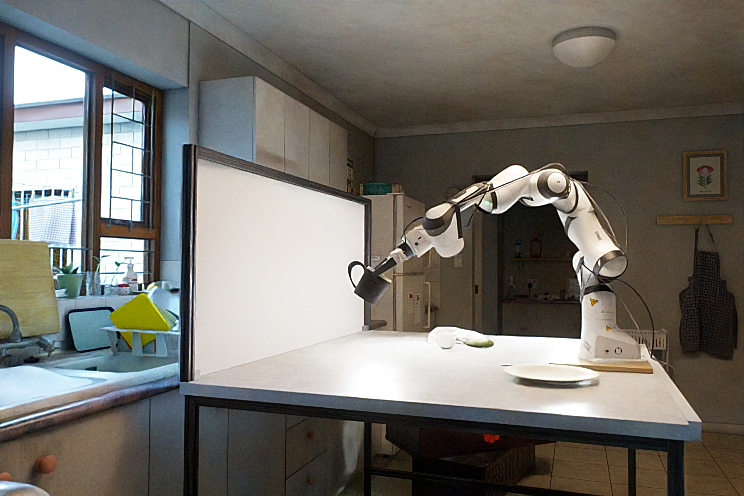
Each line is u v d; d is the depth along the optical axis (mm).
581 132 4949
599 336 2019
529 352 2345
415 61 3678
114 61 2527
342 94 4393
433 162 5341
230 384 1681
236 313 1992
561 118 4976
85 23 2290
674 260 4698
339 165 3858
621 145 4847
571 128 4975
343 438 3219
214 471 2076
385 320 3943
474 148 5228
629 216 4812
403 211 3937
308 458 2800
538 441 3413
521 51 3498
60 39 2283
